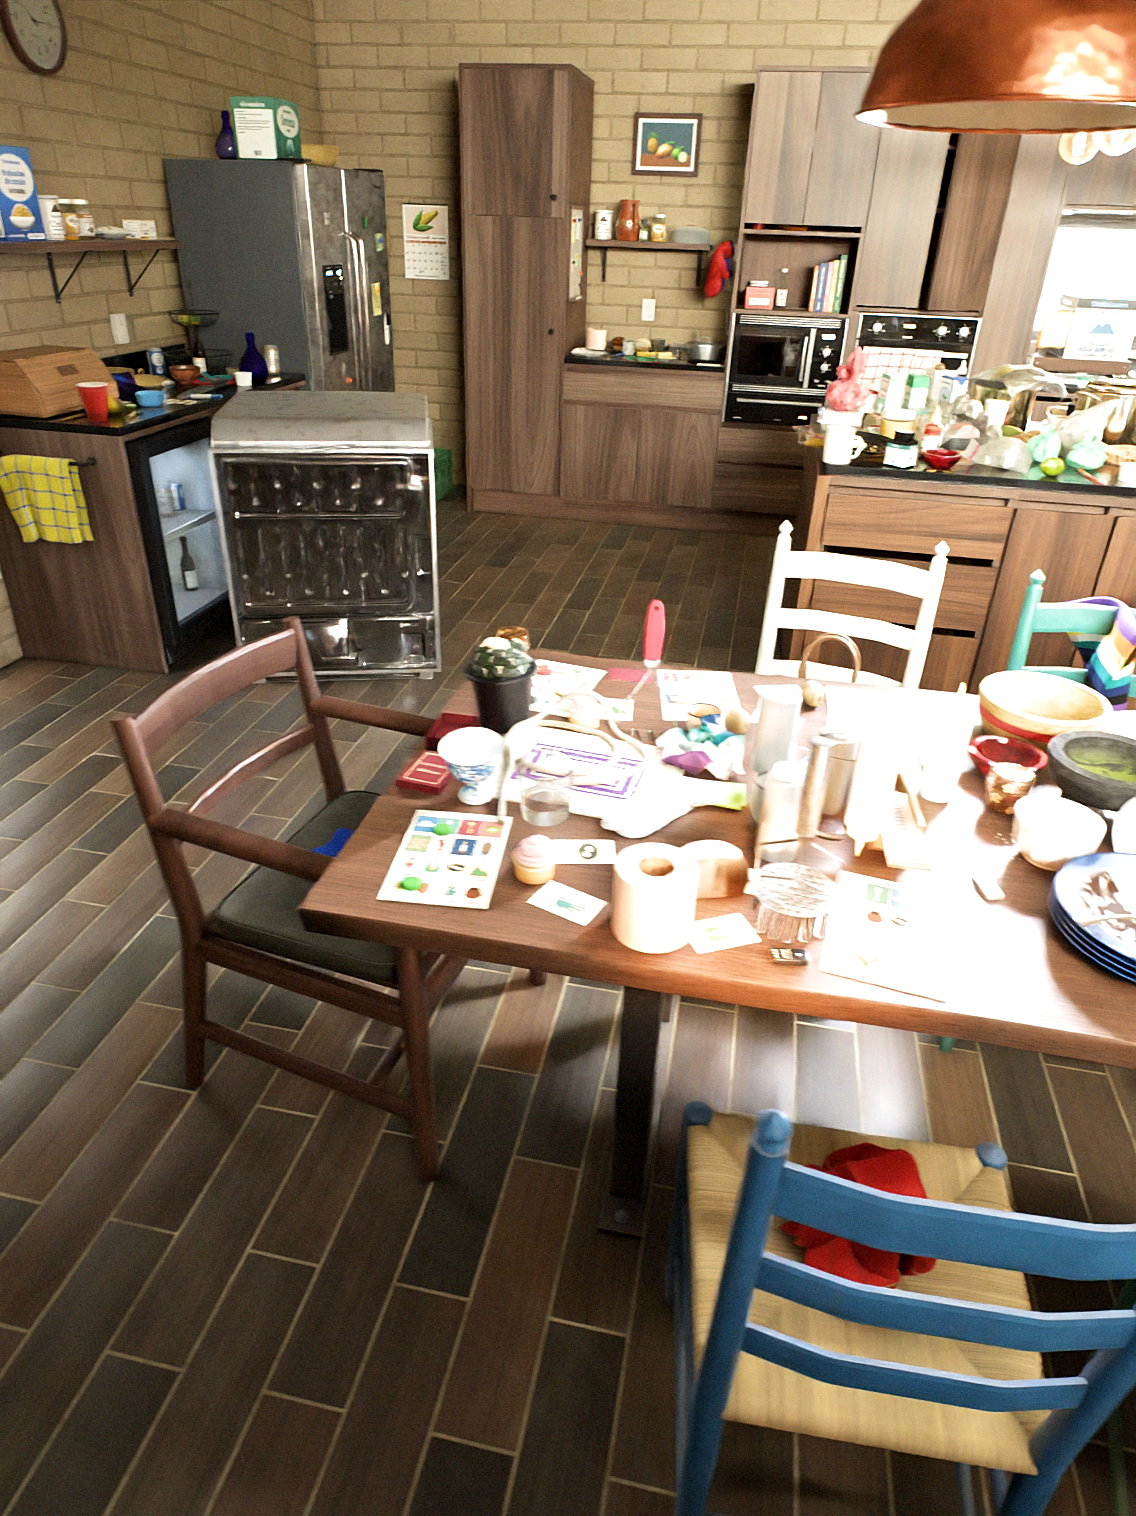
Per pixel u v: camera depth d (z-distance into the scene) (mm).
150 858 2647
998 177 4521
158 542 3474
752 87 5090
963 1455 1020
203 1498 1336
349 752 3206
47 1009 2138
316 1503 1335
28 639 3750
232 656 1853
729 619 4411
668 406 5390
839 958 1225
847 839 1470
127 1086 1958
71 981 2218
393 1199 1752
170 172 4203
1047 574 3090
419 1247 1672
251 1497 1339
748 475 5432
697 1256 1199
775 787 1352
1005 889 1370
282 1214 1719
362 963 1649
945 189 5121
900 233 4735
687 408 5374
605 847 1429
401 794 1544
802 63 4998
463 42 5258
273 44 4991
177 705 1724
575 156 5000
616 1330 1557
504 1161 1830
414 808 1508
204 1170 1792
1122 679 2000
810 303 5008
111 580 3542
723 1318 924
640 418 5403
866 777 1341
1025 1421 1044
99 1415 1423
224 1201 1738
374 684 3676
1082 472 3090
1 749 3148
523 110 4811
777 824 1375
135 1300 1576
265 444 3214
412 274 5870
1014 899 1350
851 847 1451
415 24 5262
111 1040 2064
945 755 1532
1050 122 1233
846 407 3519
